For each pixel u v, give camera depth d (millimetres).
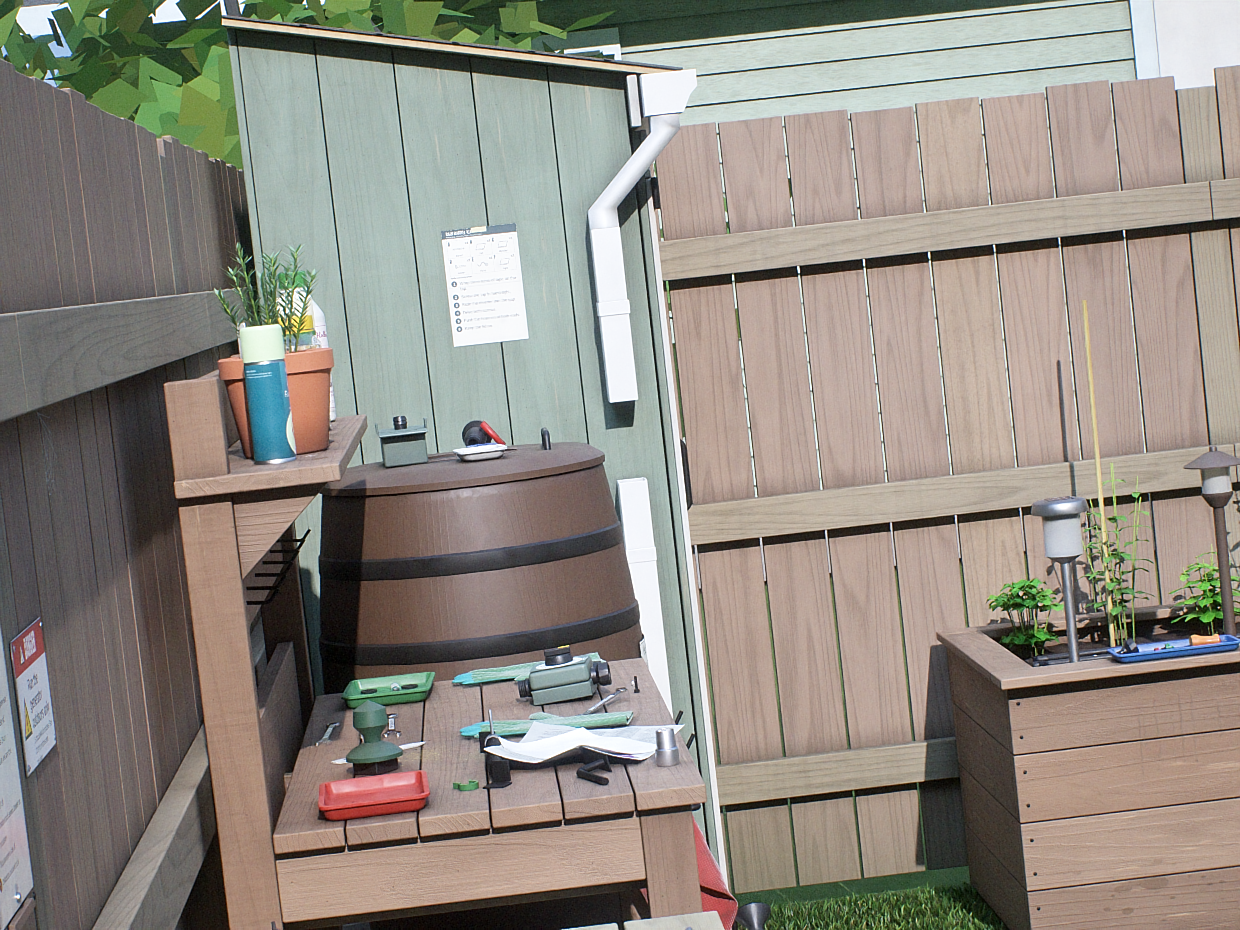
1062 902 5858
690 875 3554
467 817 3513
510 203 5356
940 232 6492
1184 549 6617
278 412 3591
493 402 5379
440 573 4715
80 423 3148
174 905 3163
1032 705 5826
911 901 6530
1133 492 6386
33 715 2584
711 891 4489
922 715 6608
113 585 3271
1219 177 6560
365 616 4777
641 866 3550
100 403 3338
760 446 6542
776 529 6517
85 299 3309
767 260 6474
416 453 4881
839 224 6477
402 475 4755
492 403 5379
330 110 5324
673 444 5426
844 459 6556
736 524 6511
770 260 6474
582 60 5295
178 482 3464
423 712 4374
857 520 6527
